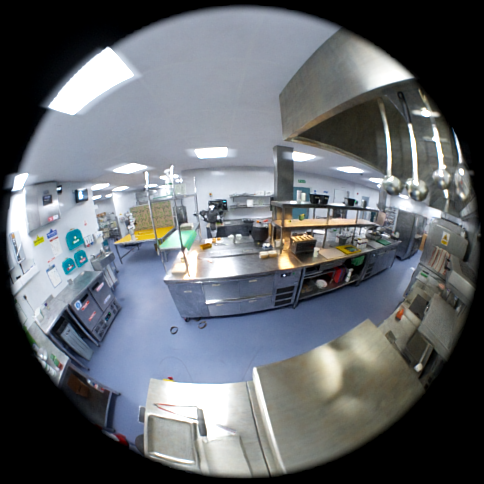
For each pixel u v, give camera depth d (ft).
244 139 5.228
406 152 1.753
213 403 1.186
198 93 1.793
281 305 6.280
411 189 0.531
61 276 2.659
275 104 2.397
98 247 6.224
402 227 8.597
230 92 1.915
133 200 17.804
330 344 0.840
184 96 1.786
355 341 0.775
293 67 0.965
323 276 7.851
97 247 6.119
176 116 2.590
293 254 6.428
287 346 4.558
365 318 4.795
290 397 0.492
